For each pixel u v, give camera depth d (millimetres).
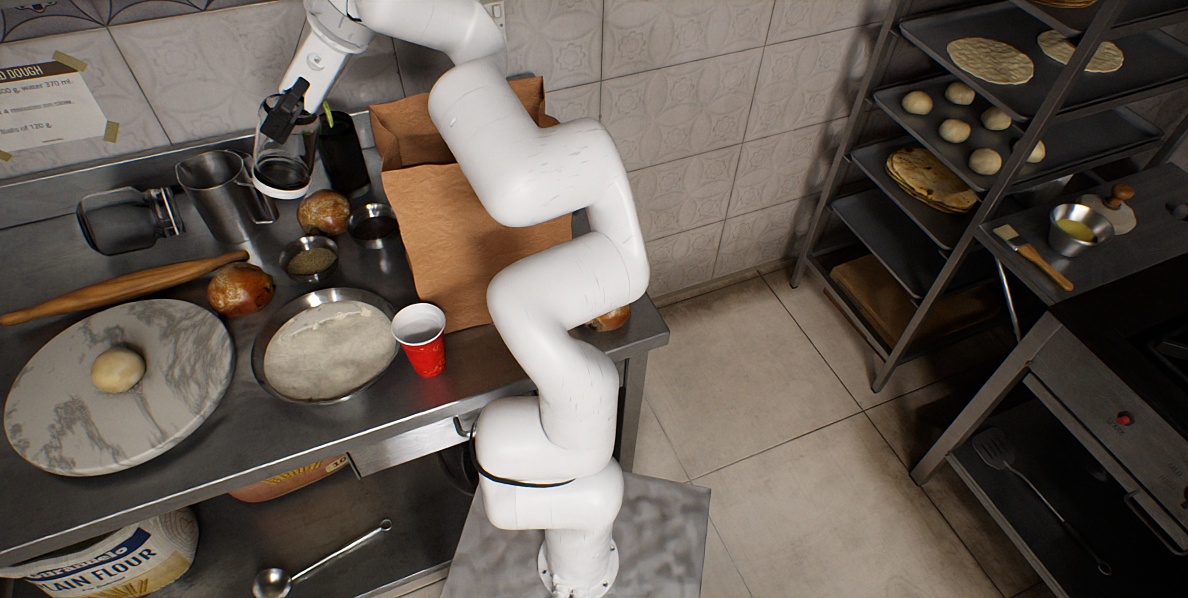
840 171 2011
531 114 1065
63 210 1293
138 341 1077
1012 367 1509
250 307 1146
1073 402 1395
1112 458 1348
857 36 1837
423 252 993
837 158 1981
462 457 1743
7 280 1195
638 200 1965
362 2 692
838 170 2004
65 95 1185
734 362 2204
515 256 1061
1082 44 1251
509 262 1067
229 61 1252
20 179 1230
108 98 1216
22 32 1096
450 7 736
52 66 1145
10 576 1253
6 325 1111
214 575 1543
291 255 1219
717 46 1674
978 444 1771
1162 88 1507
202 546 1583
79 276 1206
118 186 1301
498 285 645
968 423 1684
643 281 698
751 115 1896
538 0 1404
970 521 1886
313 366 1091
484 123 629
